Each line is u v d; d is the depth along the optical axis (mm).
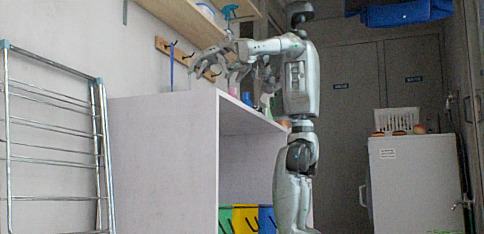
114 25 1718
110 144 1562
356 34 4483
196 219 1398
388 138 3159
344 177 4282
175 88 1978
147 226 1455
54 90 1407
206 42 2311
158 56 2002
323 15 4539
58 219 1387
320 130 4440
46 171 1355
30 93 1319
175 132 1478
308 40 1809
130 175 1511
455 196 2953
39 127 1293
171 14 1976
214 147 1418
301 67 1758
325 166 4363
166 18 2018
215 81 2532
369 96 4327
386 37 4369
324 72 4526
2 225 1203
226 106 1646
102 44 1642
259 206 1950
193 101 1473
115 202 1514
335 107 4426
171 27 2119
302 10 1845
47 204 1350
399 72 4267
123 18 1774
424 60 4207
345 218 4217
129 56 1794
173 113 1493
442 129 4052
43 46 1379
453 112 3783
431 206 2993
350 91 4400
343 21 4553
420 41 4249
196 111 1463
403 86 4233
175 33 2167
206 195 1400
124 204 1500
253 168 2256
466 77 2865
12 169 1244
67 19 1485
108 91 1653
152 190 1471
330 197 4297
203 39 2269
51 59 1406
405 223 3031
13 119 1258
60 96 1429
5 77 1175
